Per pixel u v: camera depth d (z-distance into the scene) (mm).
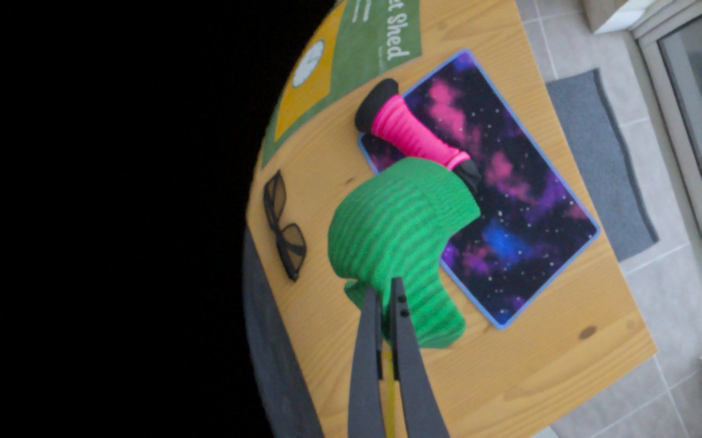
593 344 489
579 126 1185
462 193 190
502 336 425
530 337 444
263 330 187
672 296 1438
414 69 325
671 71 1226
